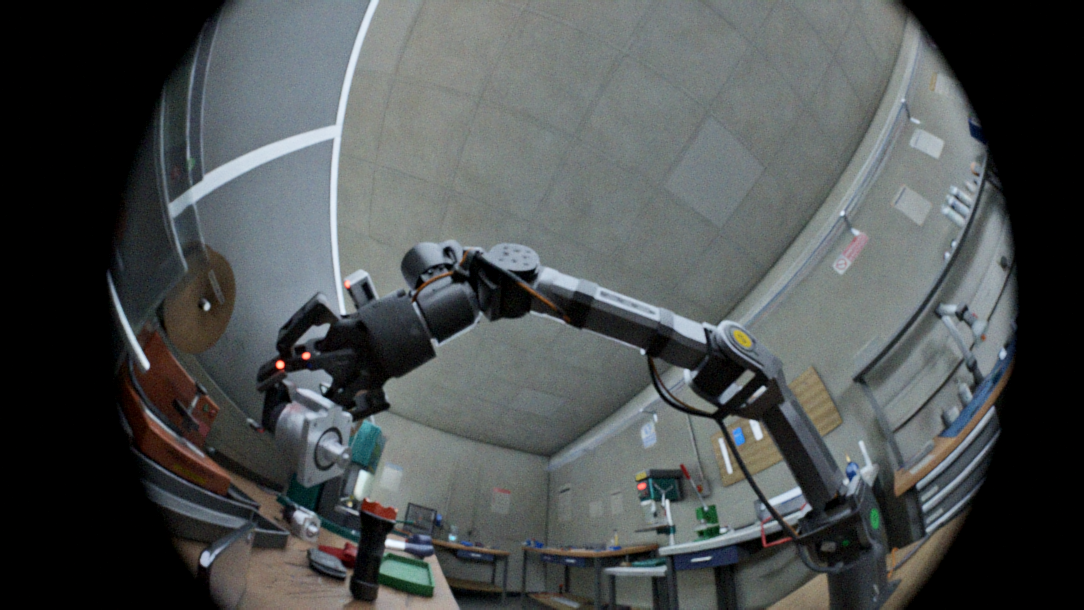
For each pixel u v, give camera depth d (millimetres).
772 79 895
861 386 801
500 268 249
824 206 1342
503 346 2432
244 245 332
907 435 444
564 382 2805
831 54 590
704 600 980
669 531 1474
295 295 621
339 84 403
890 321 749
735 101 1054
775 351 1560
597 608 1130
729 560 711
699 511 1139
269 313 496
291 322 142
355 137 1179
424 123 1199
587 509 2828
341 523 486
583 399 3043
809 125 1017
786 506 673
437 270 250
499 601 2043
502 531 3128
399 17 718
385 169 1354
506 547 2952
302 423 116
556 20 851
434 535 2643
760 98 1002
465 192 1504
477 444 4041
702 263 1810
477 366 2654
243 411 377
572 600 1791
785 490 1041
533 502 3698
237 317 352
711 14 716
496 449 4133
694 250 1743
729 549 751
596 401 3076
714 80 996
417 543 570
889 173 728
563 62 1018
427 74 1005
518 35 907
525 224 1656
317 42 229
